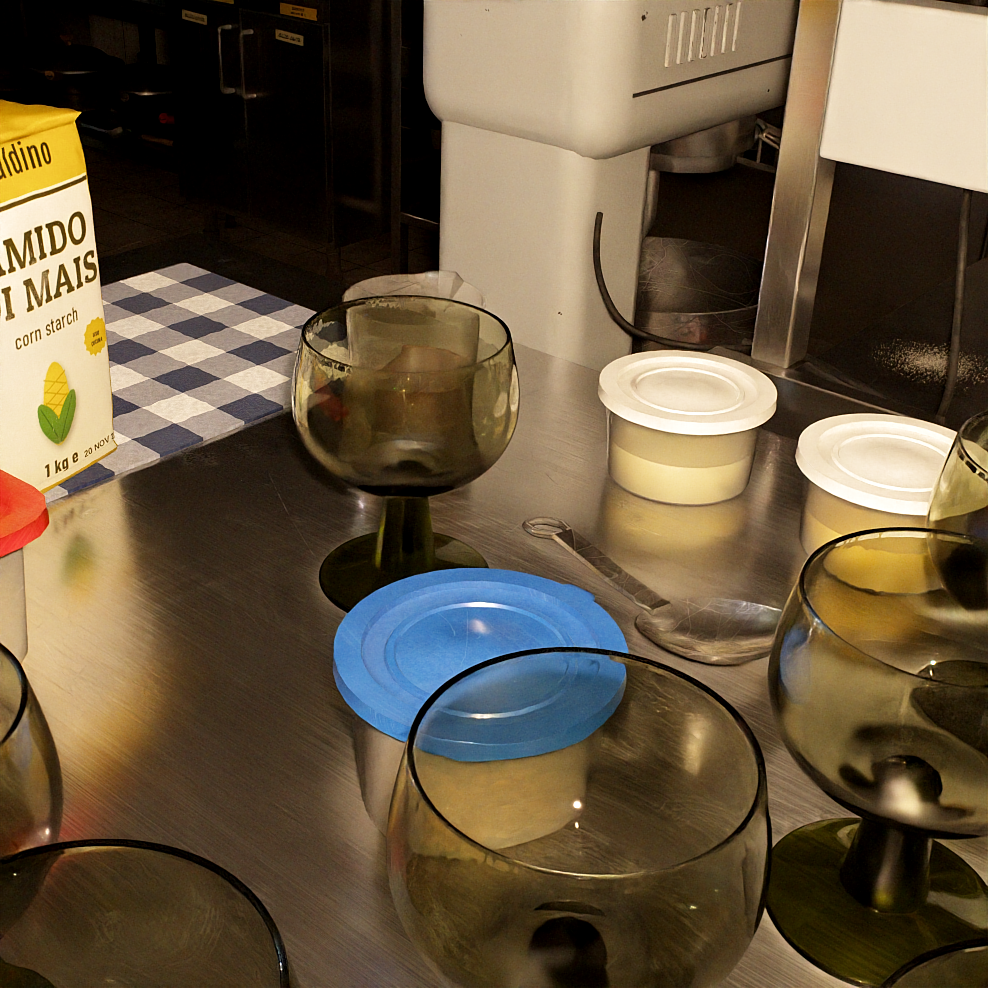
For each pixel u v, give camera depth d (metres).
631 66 1.086
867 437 0.796
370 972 0.506
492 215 1.201
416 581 0.604
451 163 1.210
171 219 4.138
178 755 0.611
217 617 0.708
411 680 0.546
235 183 3.675
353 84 3.401
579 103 1.092
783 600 0.743
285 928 0.524
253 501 0.818
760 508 0.834
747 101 1.252
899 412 0.895
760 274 1.502
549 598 0.598
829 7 0.840
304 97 3.387
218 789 0.592
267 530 0.789
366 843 0.566
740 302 1.543
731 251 1.532
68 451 0.814
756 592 0.749
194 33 3.567
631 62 1.084
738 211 2.938
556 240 1.165
